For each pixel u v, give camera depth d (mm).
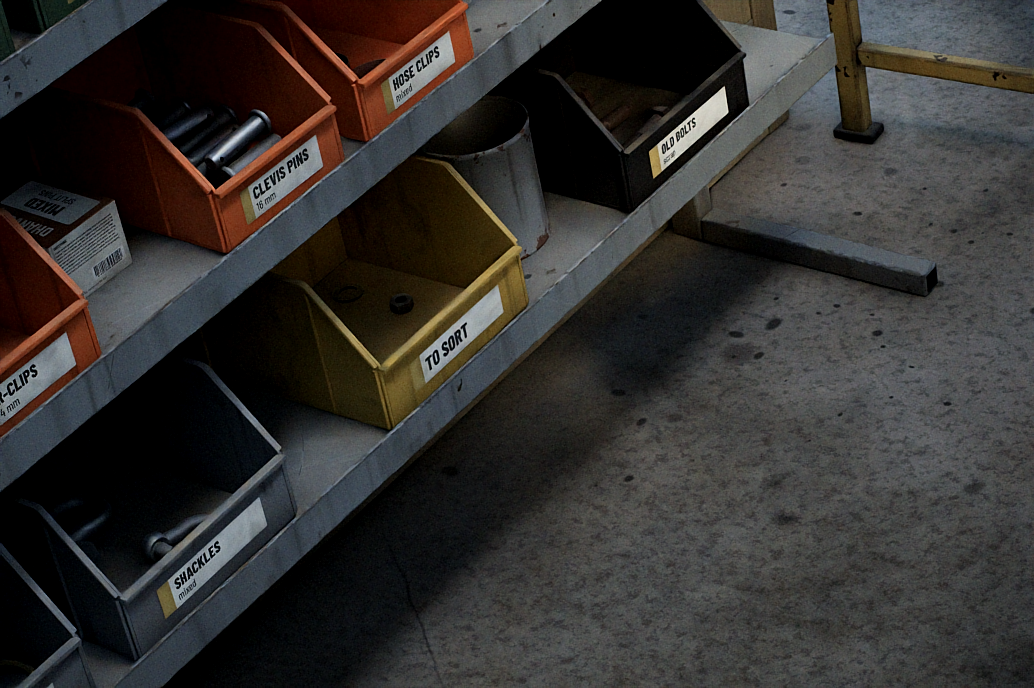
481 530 2737
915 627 2504
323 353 2376
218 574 2236
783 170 3186
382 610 2662
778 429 2785
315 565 2738
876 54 3125
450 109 2318
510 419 2881
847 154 3190
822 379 2841
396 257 2571
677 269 3056
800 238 3008
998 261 2959
